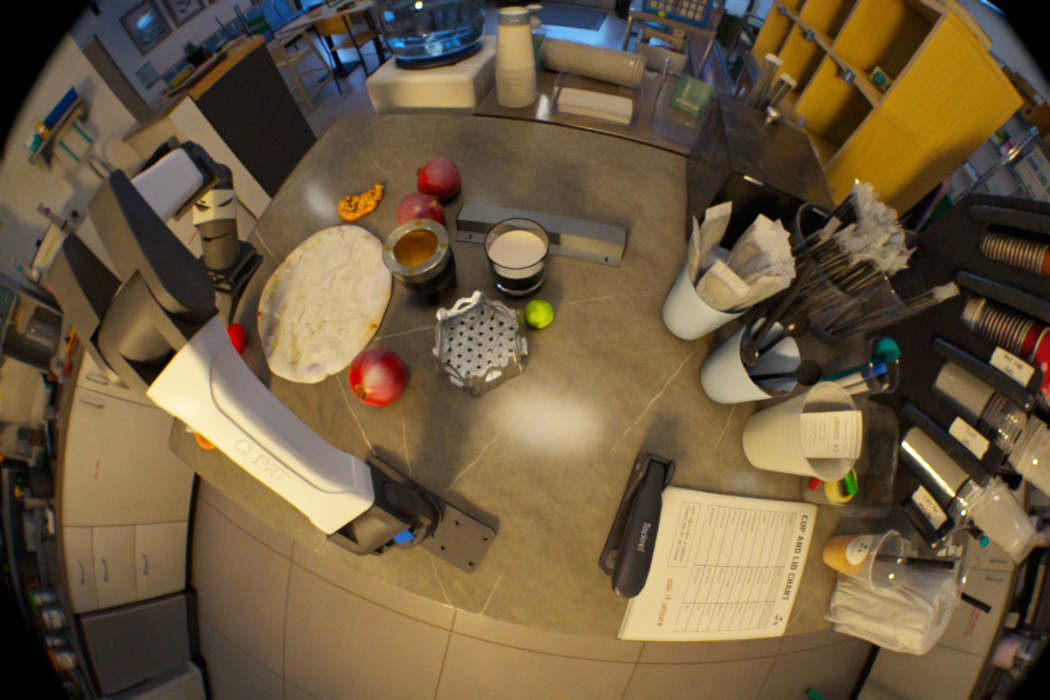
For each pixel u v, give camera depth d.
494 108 0.625
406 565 0.372
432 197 0.453
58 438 0.330
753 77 0.829
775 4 0.582
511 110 0.623
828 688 0.879
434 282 0.403
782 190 0.342
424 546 0.372
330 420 0.421
